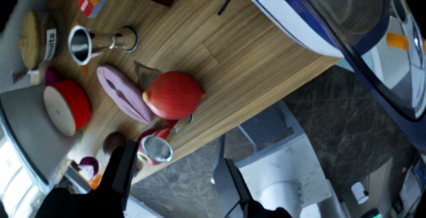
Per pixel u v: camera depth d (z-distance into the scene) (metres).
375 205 1.751
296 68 0.202
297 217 0.389
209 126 0.274
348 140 1.200
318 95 1.061
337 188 1.554
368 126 1.087
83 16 0.199
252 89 0.229
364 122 1.078
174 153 0.322
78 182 2.004
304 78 0.207
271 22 0.179
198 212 2.193
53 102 0.238
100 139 0.348
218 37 0.200
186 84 0.185
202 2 0.179
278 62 0.203
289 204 0.429
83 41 0.146
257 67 0.212
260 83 0.223
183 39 0.208
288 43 0.188
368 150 1.211
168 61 0.227
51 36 0.179
